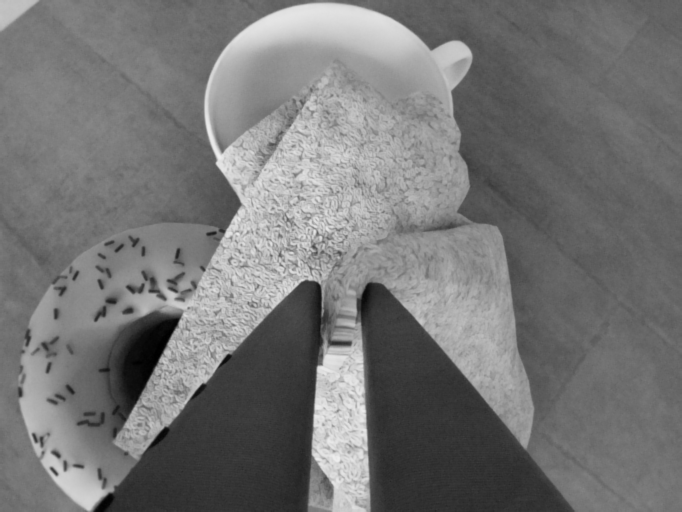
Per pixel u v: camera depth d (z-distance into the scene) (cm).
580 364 23.4
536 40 28.5
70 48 26.2
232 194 24.5
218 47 26.8
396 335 7.9
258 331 7.9
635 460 22.3
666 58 29.0
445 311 12.6
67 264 23.0
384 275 10.2
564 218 25.4
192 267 16.2
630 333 24.0
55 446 14.4
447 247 12.7
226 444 5.4
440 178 16.4
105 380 15.6
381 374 7.1
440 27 28.2
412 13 28.3
